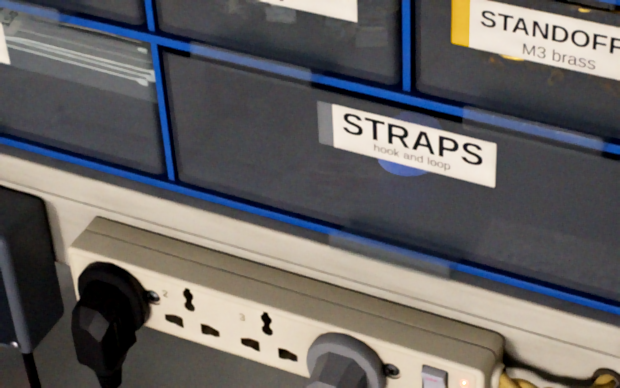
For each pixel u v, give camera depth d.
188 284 0.655
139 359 0.838
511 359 0.629
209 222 0.661
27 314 0.712
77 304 0.667
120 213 0.687
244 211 0.659
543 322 0.608
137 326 0.677
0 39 0.662
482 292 0.614
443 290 0.623
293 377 0.822
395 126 0.591
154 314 0.677
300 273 0.655
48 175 0.691
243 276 0.657
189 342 0.846
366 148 0.605
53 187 0.695
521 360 0.627
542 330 0.611
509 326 0.620
